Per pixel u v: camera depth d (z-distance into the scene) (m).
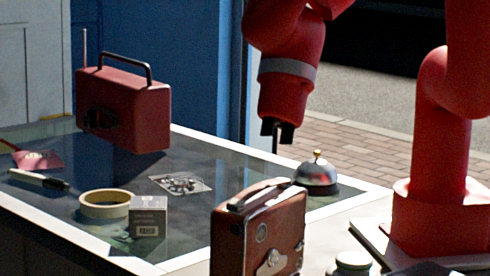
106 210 1.322
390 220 1.323
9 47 2.927
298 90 1.113
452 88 1.074
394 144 5.268
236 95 3.367
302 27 1.103
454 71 1.062
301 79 1.102
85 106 1.768
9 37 2.919
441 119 1.172
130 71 3.719
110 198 1.403
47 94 3.072
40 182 1.453
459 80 1.063
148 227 1.249
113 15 3.741
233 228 1.029
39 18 2.986
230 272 1.046
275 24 1.074
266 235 1.063
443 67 1.120
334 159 4.911
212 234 1.051
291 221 1.109
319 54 1.134
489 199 1.203
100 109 1.685
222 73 3.340
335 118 5.862
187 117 3.497
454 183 1.195
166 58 3.532
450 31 1.050
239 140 3.452
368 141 5.312
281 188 1.119
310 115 5.924
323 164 1.466
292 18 1.077
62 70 3.104
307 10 1.124
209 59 3.347
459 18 1.039
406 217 1.206
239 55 3.320
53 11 3.020
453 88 1.073
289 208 1.099
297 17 1.083
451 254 1.193
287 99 1.101
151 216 1.245
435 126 1.176
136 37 3.651
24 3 2.933
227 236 1.038
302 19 1.105
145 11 3.580
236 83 3.356
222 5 3.266
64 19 3.059
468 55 1.049
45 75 3.050
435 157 1.185
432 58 1.167
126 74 1.743
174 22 3.459
